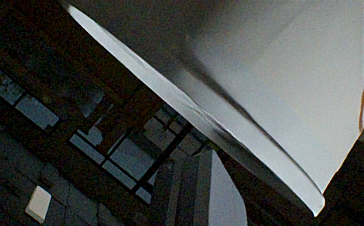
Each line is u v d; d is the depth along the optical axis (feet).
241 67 0.315
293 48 0.323
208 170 0.333
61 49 13.751
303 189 0.342
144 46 0.309
